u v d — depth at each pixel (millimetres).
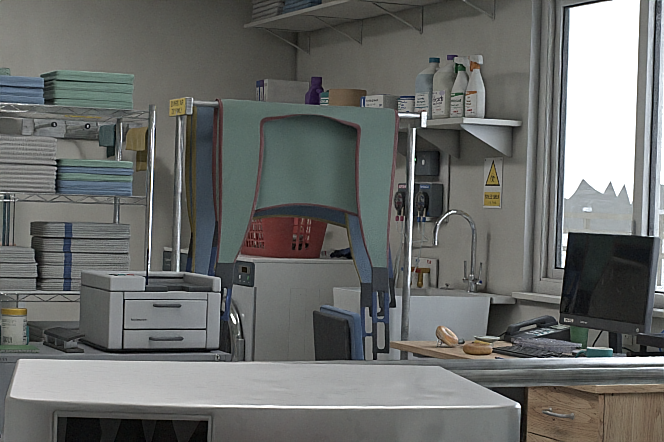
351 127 6089
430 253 7370
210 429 2108
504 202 6748
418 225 7285
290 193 5996
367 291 6253
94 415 2097
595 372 3693
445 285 7225
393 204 7748
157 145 8643
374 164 6065
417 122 6182
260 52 8870
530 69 6579
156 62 8629
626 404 4679
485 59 6932
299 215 6195
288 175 5993
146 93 8611
